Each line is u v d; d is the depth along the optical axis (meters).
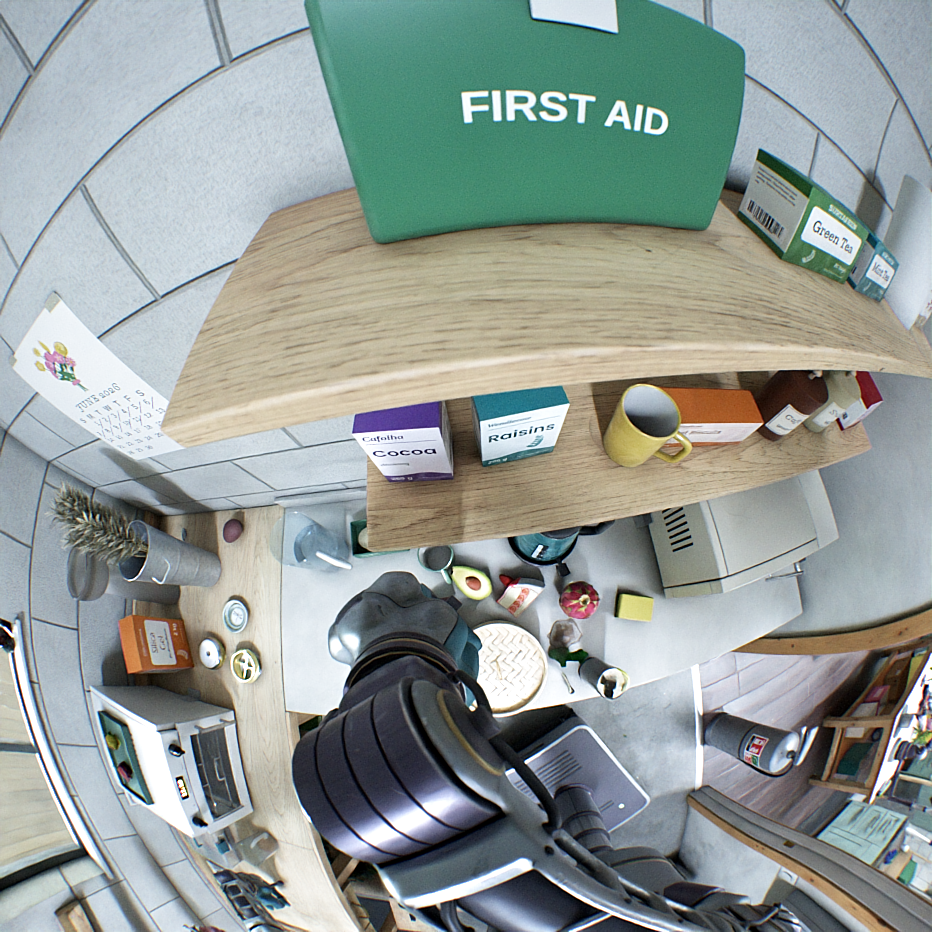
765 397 0.386
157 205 0.174
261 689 0.682
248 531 0.885
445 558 0.800
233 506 0.904
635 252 0.142
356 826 0.070
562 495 0.417
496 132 0.106
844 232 0.090
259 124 0.149
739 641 0.608
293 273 0.162
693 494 0.395
